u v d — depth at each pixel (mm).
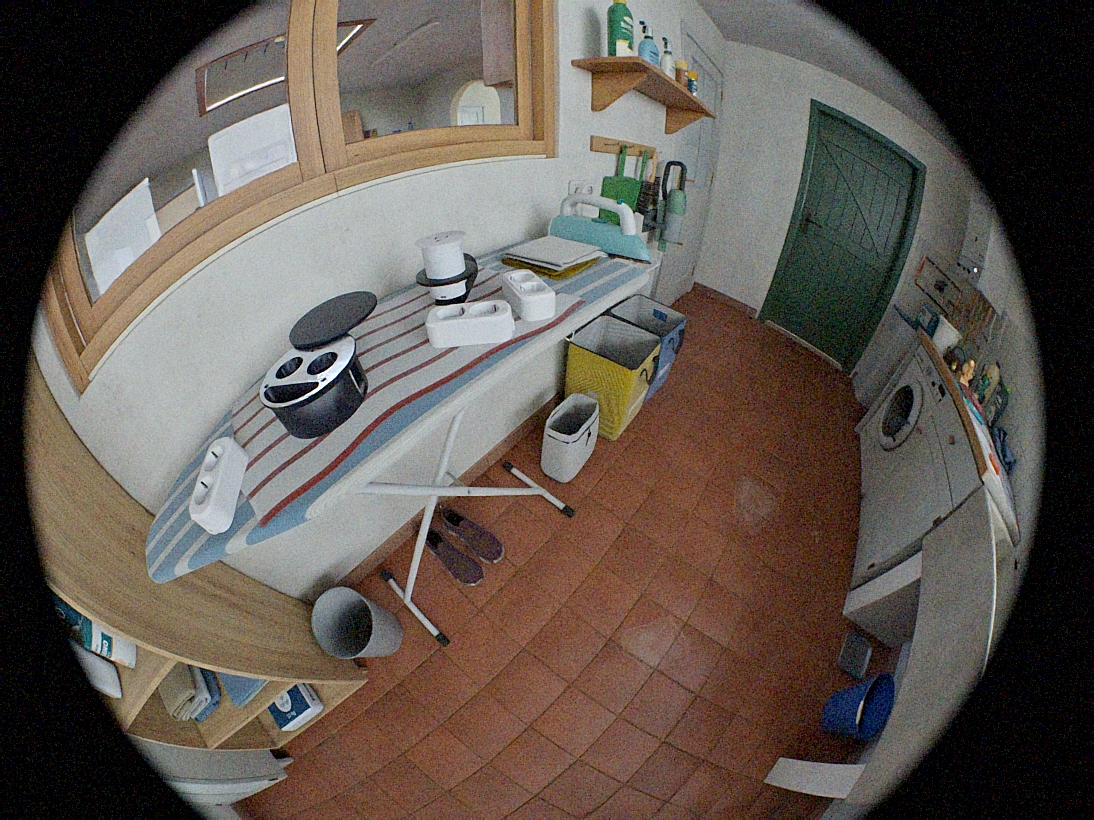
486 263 631
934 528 411
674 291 2183
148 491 284
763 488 1220
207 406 379
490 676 808
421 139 479
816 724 470
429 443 979
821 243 1481
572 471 1214
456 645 874
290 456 301
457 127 512
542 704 745
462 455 1157
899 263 950
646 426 1474
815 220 1394
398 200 493
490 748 636
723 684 718
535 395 1351
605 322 1357
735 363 1817
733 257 2076
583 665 829
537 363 1233
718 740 574
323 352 327
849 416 1509
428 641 876
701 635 854
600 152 802
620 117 742
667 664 804
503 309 406
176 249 225
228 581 461
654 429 1462
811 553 981
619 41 366
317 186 364
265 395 288
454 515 1160
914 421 754
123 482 221
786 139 1071
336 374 297
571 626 920
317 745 529
